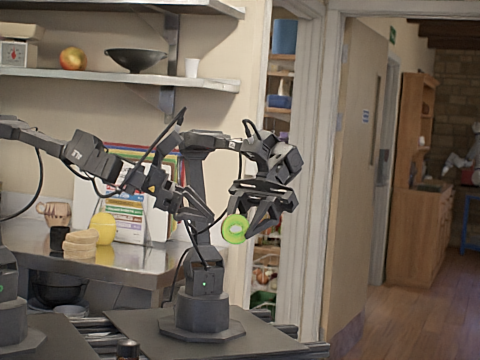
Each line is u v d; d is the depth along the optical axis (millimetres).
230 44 3033
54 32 3334
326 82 4019
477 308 6406
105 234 2872
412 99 7009
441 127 9887
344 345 4680
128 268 2501
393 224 7115
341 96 4138
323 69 4021
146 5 2887
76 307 3031
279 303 4160
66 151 1374
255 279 4321
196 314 1657
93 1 2796
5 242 2785
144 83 2934
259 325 1793
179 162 1699
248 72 3011
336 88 4061
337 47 4007
